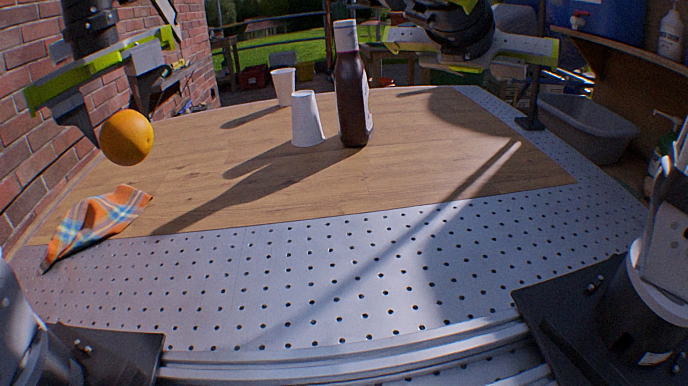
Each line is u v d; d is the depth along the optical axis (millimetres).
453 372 237
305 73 4494
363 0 258
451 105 810
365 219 430
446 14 195
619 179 589
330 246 386
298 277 345
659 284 137
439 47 260
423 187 482
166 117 1799
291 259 370
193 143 699
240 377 213
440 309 297
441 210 433
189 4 2097
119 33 1177
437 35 244
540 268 325
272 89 4341
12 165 572
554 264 327
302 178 524
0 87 488
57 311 277
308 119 604
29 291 296
